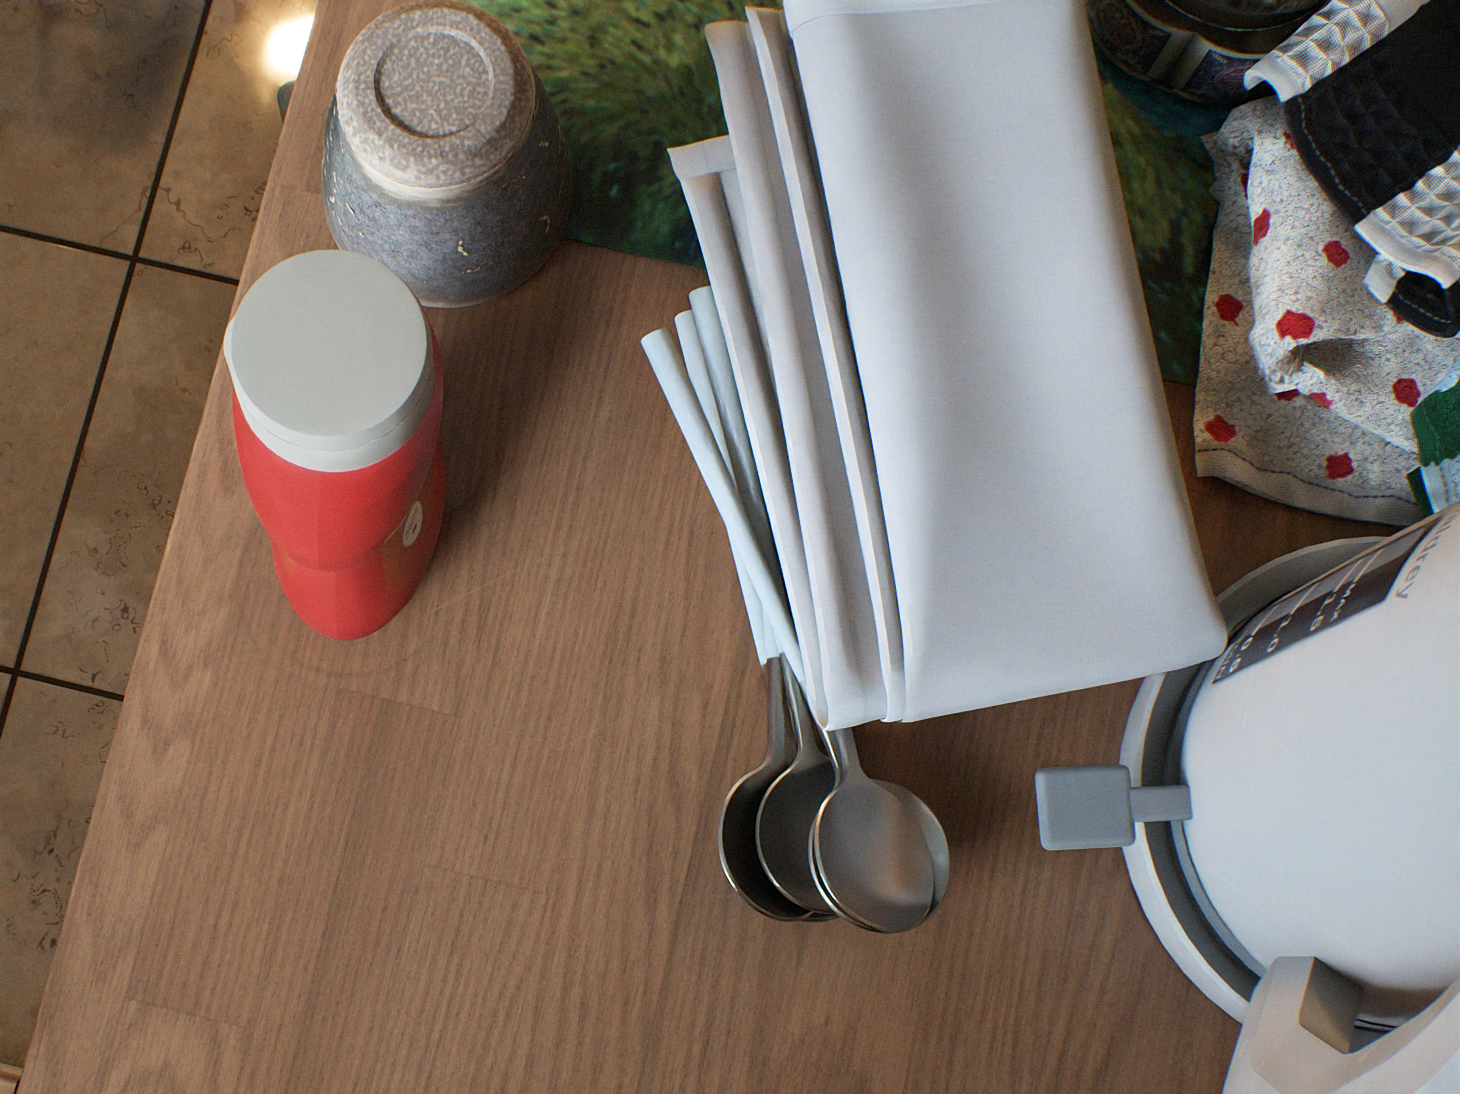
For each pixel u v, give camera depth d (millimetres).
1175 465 720
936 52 723
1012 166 723
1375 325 739
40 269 1738
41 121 1759
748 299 740
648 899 748
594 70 795
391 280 593
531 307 782
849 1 716
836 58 715
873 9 718
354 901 747
